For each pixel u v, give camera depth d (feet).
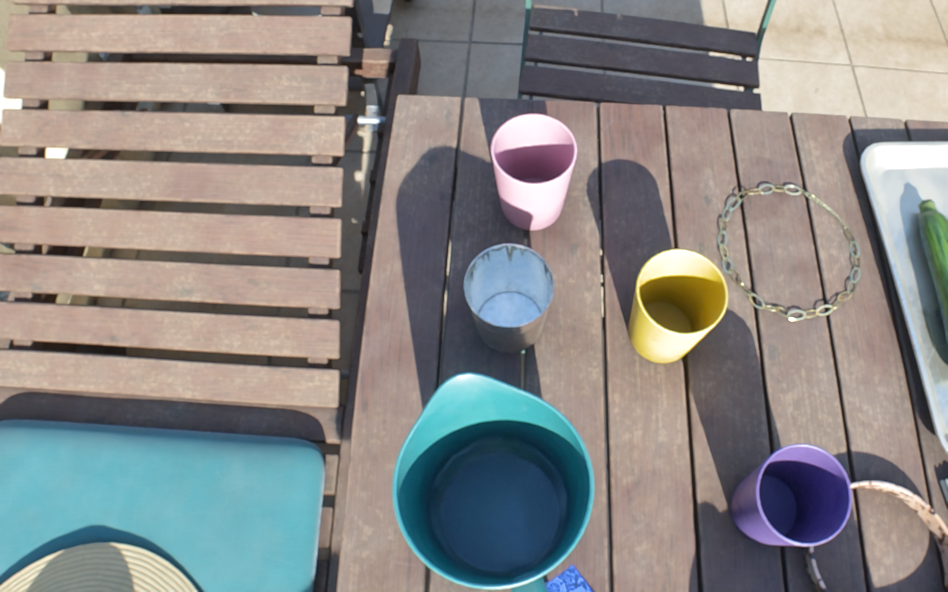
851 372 2.165
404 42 4.457
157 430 3.007
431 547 1.435
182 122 3.185
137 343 3.140
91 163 3.132
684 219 2.387
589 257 2.279
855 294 2.308
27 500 2.726
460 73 5.639
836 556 1.872
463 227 2.287
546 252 2.272
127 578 2.592
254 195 3.217
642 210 2.388
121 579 2.585
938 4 6.741
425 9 5.958
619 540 1.848
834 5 6.544
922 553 1.892
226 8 5.202
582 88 3.736
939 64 6.298
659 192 2.431
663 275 2.065
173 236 3.171
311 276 3.239
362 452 1.893
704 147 2.547
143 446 2.915
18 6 3.362
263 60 4.373
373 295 2.134
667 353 2.009
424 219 2.285
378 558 1.755
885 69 6.177
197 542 2.737
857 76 6.090
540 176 2.385
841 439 2.051
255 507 2.845
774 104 5.815
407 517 1.340
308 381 3.227
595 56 3.859
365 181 5.052
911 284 2.341
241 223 3.208
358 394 1.975
